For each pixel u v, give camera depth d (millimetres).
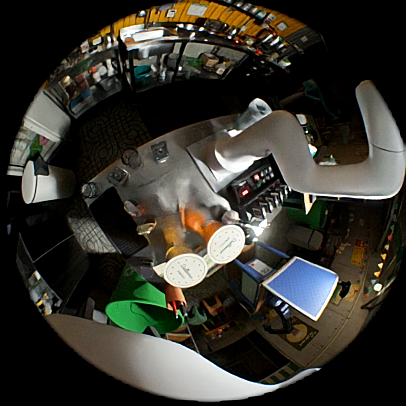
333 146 1069
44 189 244
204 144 358
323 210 1643
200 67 956
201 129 358
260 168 445
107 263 939
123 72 560
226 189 416
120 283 578
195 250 391
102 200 255
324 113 2088
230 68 920
